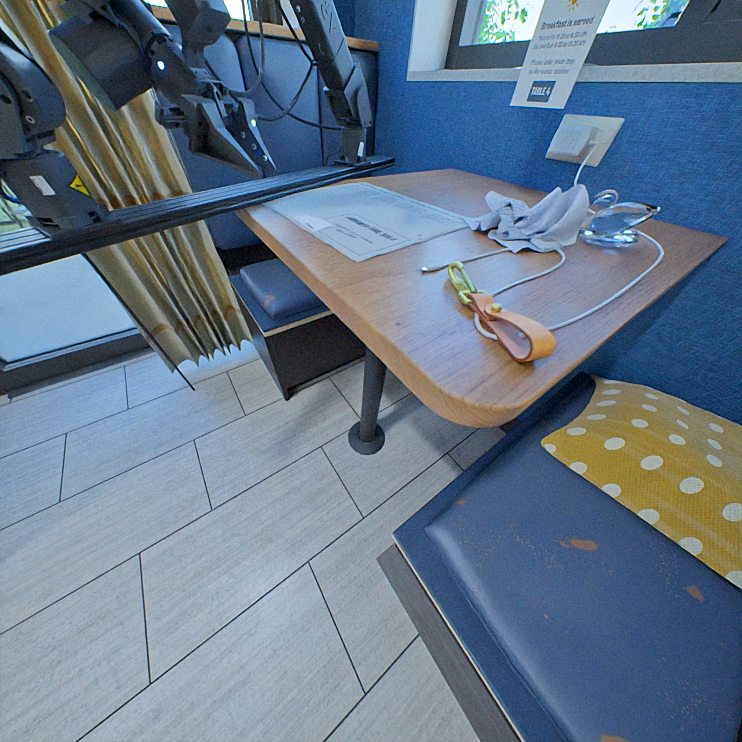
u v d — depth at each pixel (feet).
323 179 1.755
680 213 1.470
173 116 0.928
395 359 0.685
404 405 3.483
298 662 1.879
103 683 1.778
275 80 2.233
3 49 0.657
